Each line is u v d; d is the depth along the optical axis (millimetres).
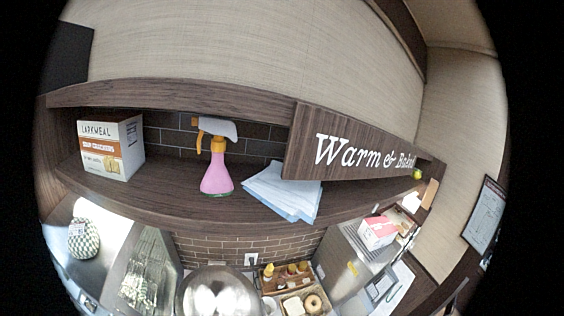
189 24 294
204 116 235
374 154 265
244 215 255
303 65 425
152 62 292
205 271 365
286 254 696
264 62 393
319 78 453
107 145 167
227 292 312
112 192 160
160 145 362
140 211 174
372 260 411
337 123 210
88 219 96
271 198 305
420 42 532
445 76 453
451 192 415
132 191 196
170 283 377
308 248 737
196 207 237
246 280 392
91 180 138
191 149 397
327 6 371
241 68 382
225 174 286
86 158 138
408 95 645
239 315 256
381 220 542
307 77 442
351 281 432
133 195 189
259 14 339
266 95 181
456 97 377
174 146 378
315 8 367
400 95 613
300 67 425
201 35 317
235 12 320
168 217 193
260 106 183
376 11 401
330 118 204
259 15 341
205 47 333
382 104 580
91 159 148
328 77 461
